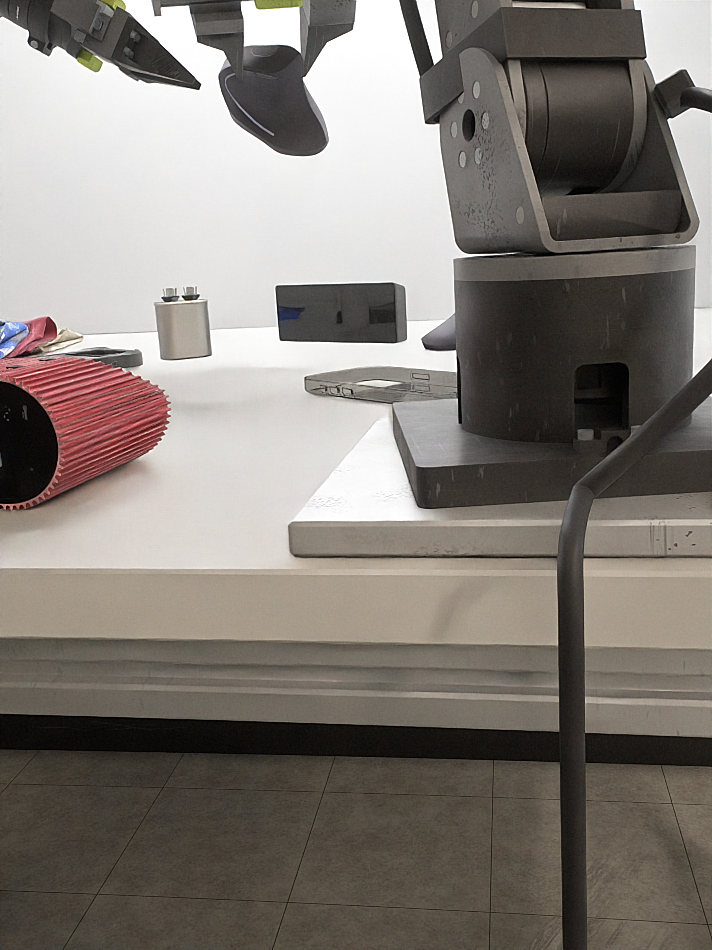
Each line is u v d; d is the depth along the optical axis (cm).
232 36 78.1
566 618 27.7
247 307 130.7
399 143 122.4
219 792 182.3
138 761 195.1
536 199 35.5
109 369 47.5
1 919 151.4
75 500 44.1
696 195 117.9
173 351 98.0
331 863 159.7
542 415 36.9
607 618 31.5
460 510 34.1
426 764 187.7
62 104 128.6
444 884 153.1
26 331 113.3
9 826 175.8
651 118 38.6
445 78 40.3
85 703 36.8
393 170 123.3
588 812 169.6
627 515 32.4
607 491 34.6
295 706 35.3
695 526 31.5
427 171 122.6
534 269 35.7
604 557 32.5
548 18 37.2
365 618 32.9
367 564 33.2
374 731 190.0
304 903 150.6
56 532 39.2
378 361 87.6
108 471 49.6
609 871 154.0
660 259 35.7
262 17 121.8
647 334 36.1
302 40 82.0
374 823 169.8
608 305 35.5
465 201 40.3
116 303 133.7
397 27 119.3
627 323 35.7
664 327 36.4
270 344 108.0
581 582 27.8
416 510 34.5
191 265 130.7
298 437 55.5
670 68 115.2
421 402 47.6
